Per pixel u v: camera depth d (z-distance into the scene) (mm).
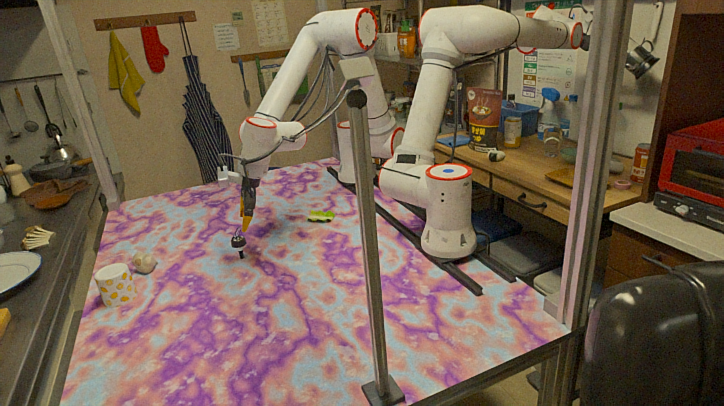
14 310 1066
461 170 1102
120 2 2505
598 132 715
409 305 1006
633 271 1216
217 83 2871
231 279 1169
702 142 1048
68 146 2372
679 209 1117
